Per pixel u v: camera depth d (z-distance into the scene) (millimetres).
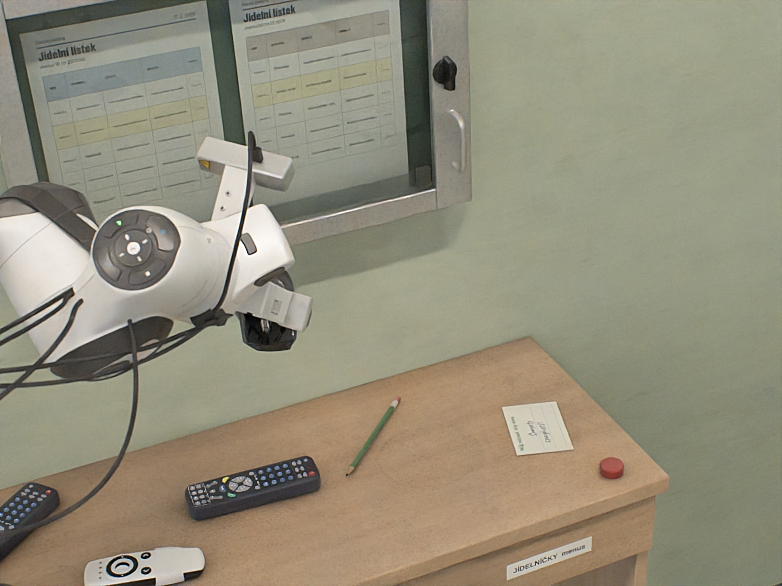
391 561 1532
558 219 1848
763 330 2126
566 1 1686
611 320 1980
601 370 2021
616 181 1858
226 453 1721
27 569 1551
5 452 1663
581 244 1886
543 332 1936
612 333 1993
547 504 1604
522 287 1879
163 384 1711
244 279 1185
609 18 1725
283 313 1305
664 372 2079
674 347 2062
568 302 1928
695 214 1948
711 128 1883
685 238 1963
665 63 1796
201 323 1171
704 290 2030
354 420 1768
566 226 1860
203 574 1529
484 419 1756
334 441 1731
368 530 1579
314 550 1554
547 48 1708
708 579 2376
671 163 1884
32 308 1107
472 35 1654
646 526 1679
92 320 1083
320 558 1542
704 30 1797
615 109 1798
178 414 1742
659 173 1883
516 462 1675
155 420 1732
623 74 1776
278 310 1286
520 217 1819
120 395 1692
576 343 1973
